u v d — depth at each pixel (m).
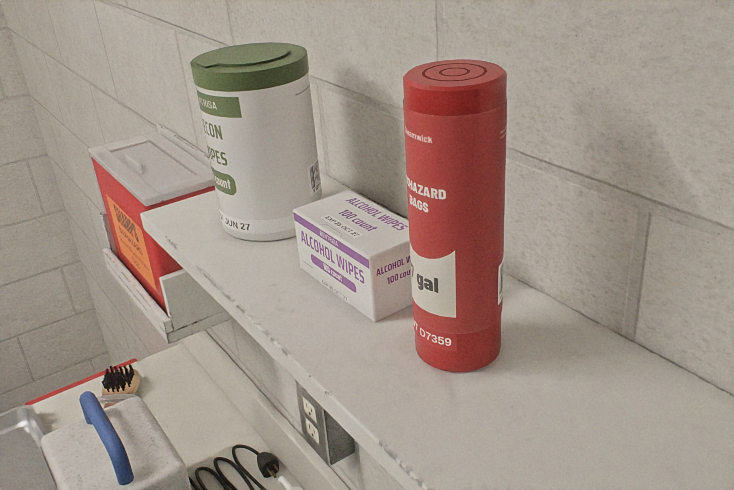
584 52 0.472
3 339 2.563
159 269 1.075
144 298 1.146
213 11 0.936
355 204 0.610
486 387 0.483
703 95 0.415
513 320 0.548
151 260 1.094
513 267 0.604
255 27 0.852
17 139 2.352
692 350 0.480
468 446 0.437
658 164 0.454
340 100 0.746
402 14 0.616
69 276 2.615
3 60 2.250
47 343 2.660
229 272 0.640
